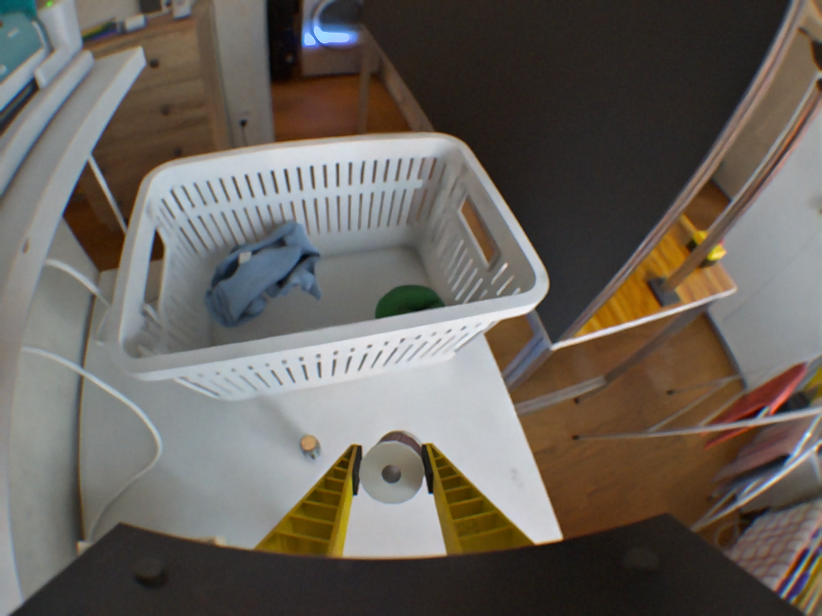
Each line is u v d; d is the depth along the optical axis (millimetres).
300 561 56
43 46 161
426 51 768
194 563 50
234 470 406
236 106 1564
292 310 539
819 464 721
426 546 387
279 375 390
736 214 436
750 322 1376
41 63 158
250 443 428
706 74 217
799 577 331
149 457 391
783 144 320
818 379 531
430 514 410
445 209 543
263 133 1729
